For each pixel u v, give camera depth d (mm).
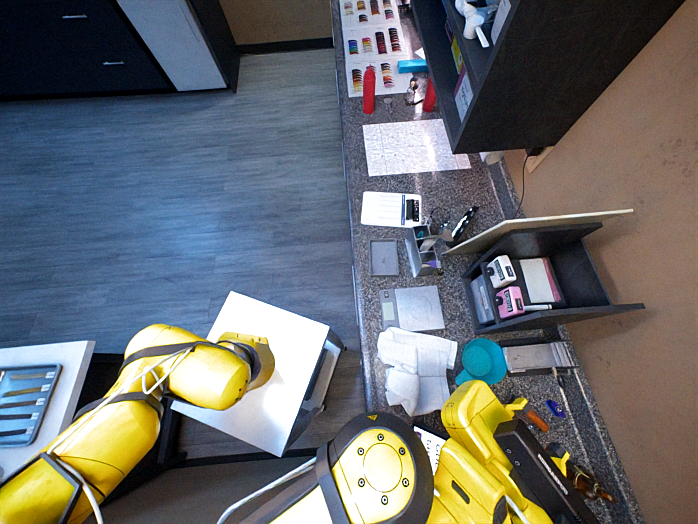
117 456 374
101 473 359
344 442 247
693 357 505
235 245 2024
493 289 740
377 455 232
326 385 1458
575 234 636
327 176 2234
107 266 1993
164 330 525
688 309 504
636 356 600
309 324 885
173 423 1437
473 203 1033
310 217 2092
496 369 789
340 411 1591
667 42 507
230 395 480
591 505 691
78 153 2415
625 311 560
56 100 2673
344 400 1612
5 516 298
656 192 537
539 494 269
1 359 985
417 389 755
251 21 2606
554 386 791
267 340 865
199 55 2350
